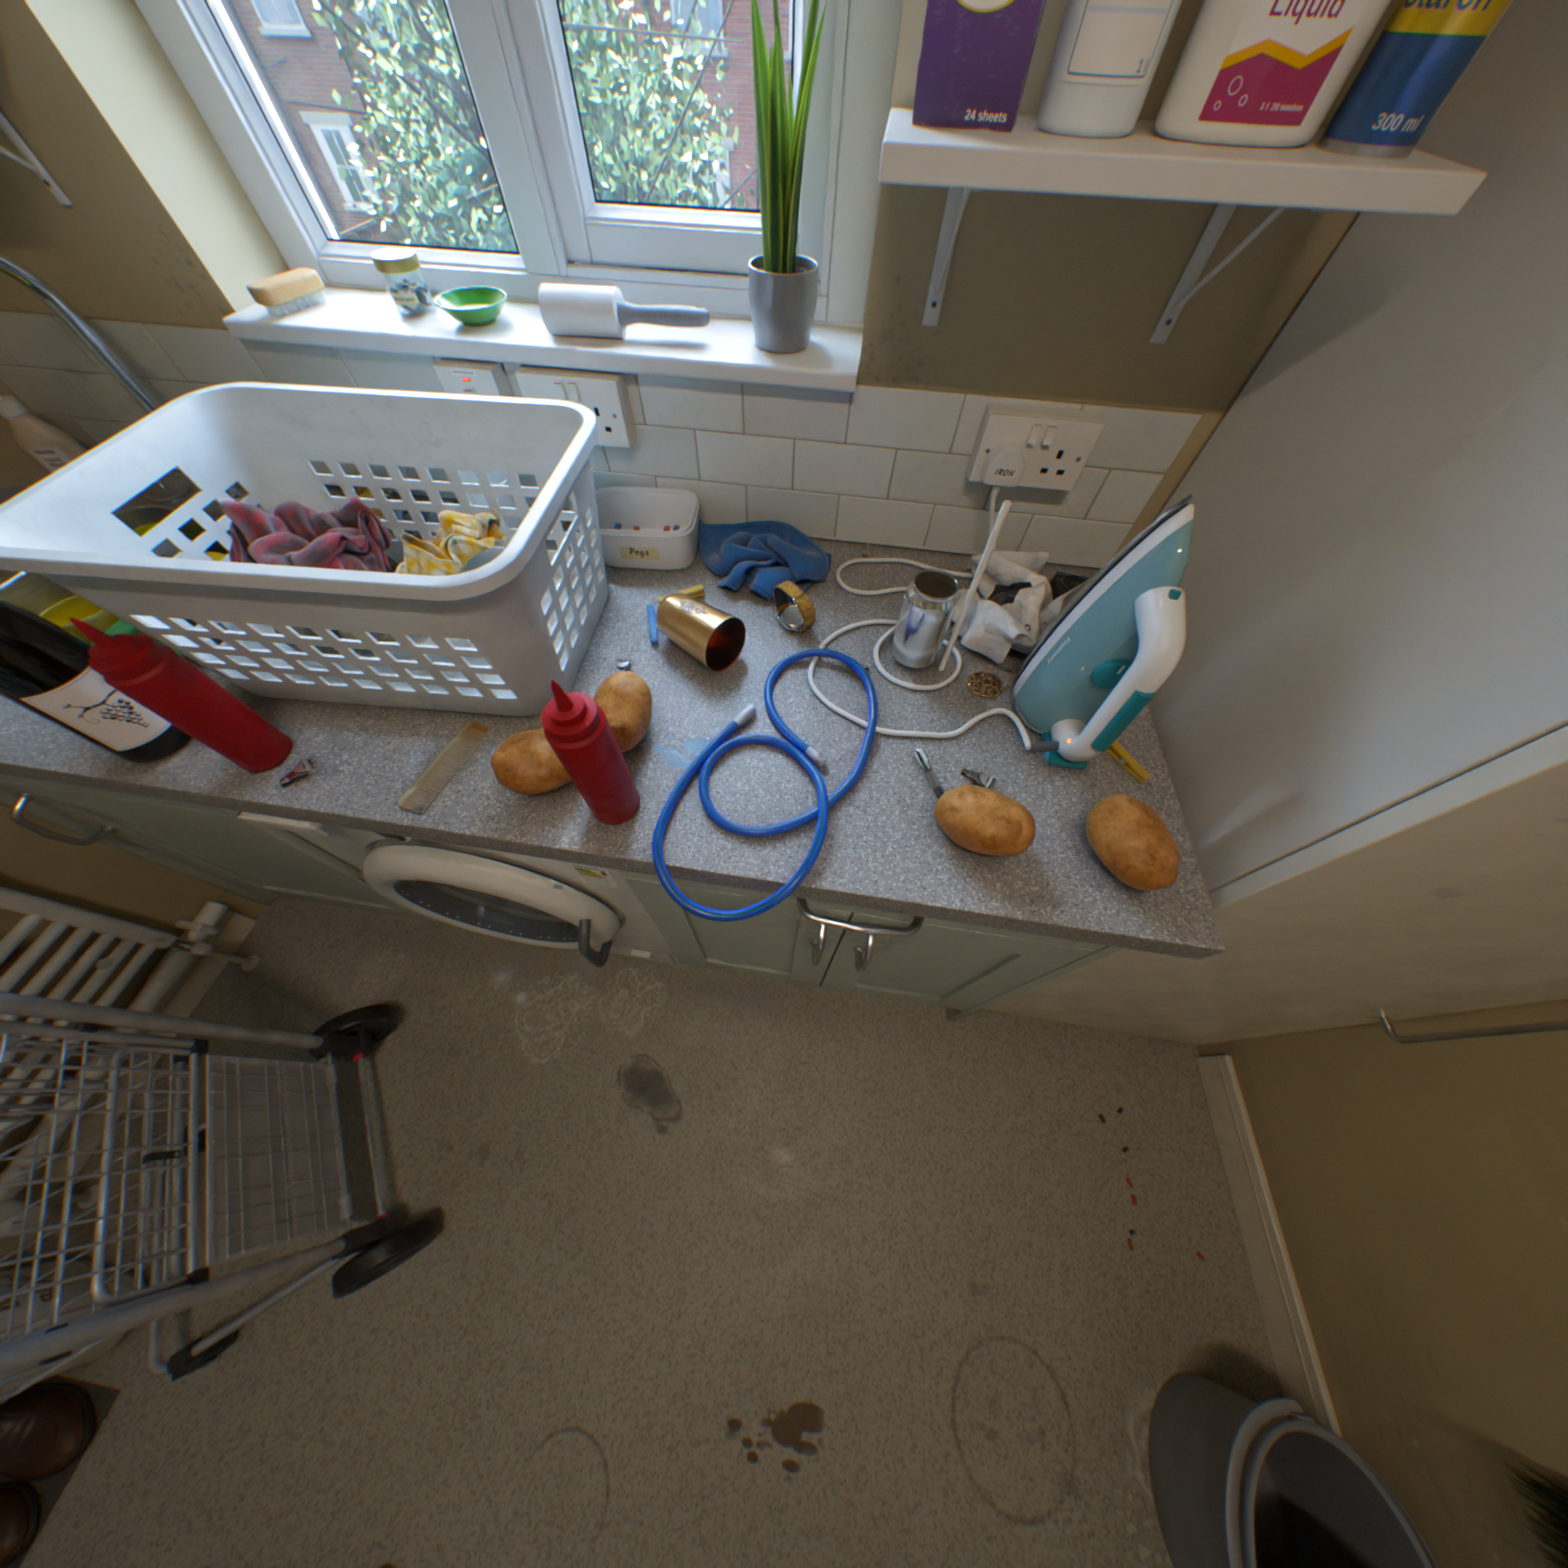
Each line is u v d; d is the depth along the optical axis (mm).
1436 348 417
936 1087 1208
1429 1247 784
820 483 801
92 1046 725
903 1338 982
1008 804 526
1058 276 577
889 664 721
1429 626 396
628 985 1318
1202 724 617
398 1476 881
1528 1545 650
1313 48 361
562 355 689
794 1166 1122
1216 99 387
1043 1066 1235
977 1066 1233
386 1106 1168
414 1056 1223
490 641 524
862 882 545
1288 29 357
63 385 856
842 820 585
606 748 475
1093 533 801
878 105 578
